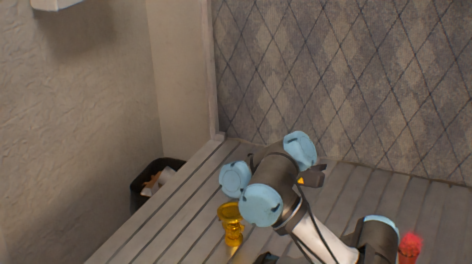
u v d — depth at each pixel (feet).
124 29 6.834
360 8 5.063
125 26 6.841
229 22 5.760
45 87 5.817
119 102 7.014
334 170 5.782
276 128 6.104
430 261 4.458
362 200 5.228
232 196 3.004
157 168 8.020
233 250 4.691
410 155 5.491
